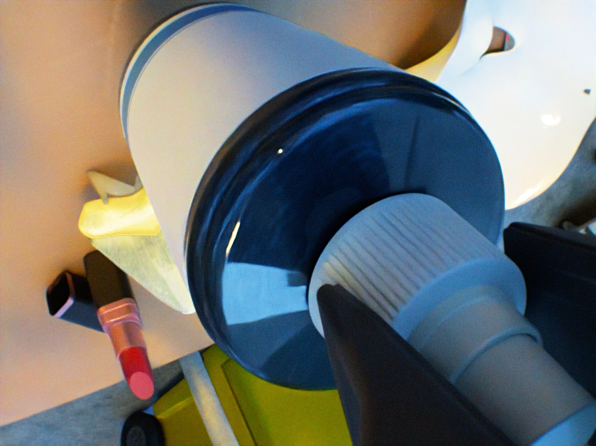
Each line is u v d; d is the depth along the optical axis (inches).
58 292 10.37
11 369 11.41
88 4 6.88
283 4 8.23
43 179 8.54
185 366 36.58
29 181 8.43
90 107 8.05
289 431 61.26
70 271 10.21
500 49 10.91
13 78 7.10
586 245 2.60
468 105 11.58
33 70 7.17
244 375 63.06
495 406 2.31
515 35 10.46
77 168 8.71
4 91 7.16
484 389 2.39
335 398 75.66
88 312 10.12
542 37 10.62
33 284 10.00
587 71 10.94
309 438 63.28
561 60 10.92
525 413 2.19
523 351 2.45
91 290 9.65
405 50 9.92
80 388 13.03
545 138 12.13
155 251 8.30
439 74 9.24
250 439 59.22
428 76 9.40
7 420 12.72
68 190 8.92
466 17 8.36
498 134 12.12
